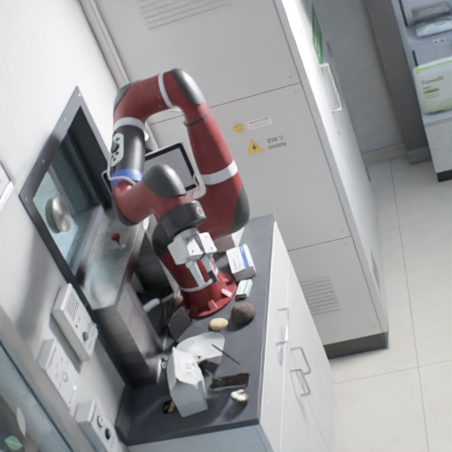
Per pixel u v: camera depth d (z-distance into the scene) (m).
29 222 2.111
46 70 2.413
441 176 4.422
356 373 3.525
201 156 2.394
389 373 3.458
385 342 3.615
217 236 2.478
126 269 2.448
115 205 2.123
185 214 2.009
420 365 3.432
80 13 2.769
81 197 2.751
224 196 2.433
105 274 2.455
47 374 1.950
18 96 2.206
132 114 2.313
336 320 3.506
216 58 2.888
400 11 4.290
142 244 2.747
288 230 3.269
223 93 2.961
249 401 2.283
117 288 2.373
